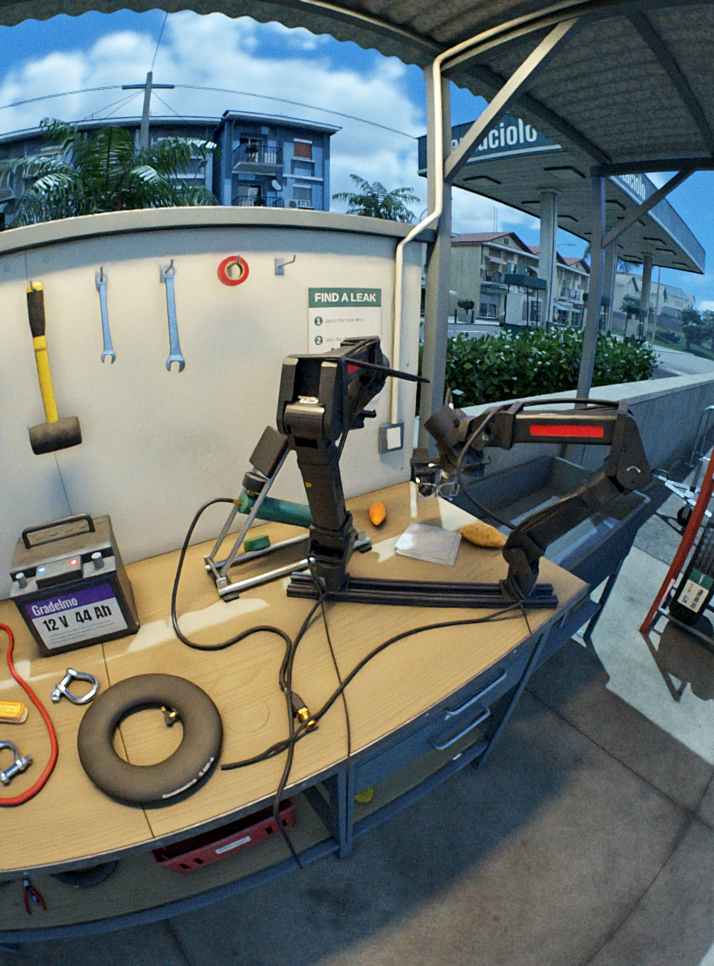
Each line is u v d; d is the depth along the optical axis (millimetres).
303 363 578
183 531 933
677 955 329
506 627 720
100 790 398
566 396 2082
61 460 710
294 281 846
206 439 882
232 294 785
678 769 1010
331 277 889
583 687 1494
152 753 471
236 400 887
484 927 672
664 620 1785
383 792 987
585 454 2106
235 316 809
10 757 397
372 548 965
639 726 1249
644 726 1242
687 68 404
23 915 412
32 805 341
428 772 1042
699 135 719
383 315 1009
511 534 689
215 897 665
